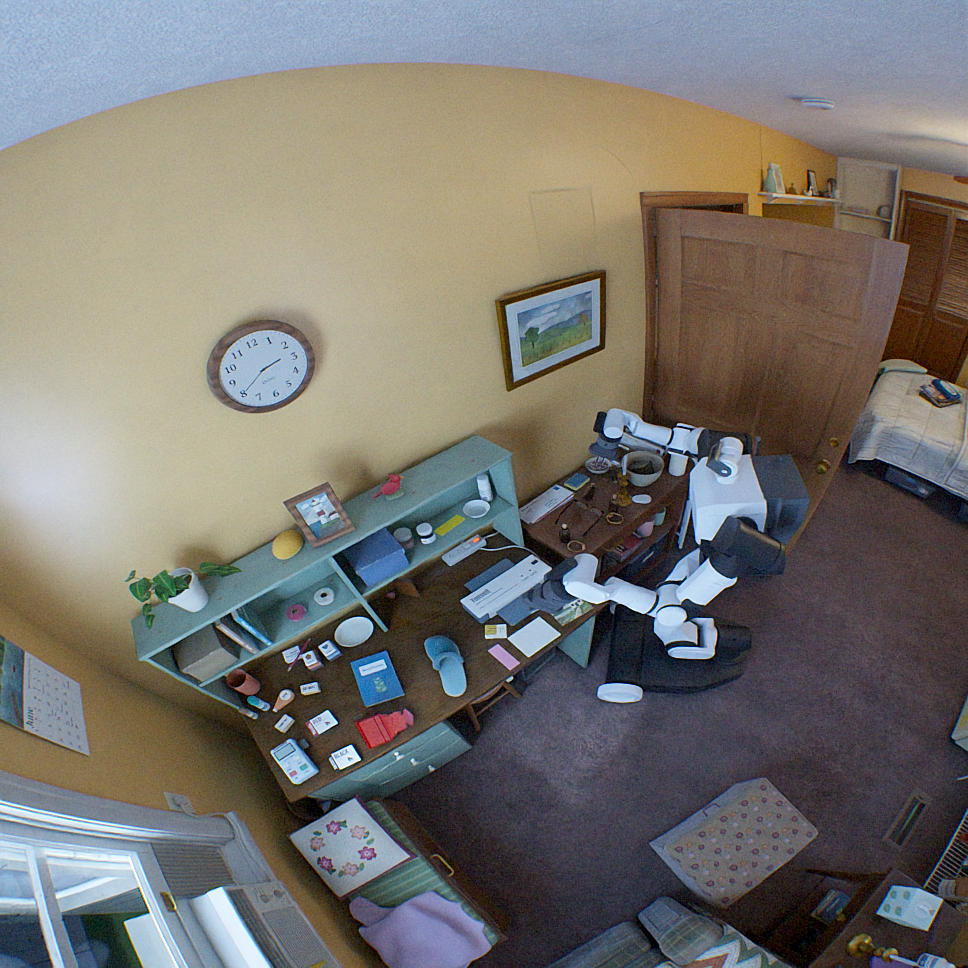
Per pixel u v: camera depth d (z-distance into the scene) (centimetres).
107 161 50.8
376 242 96.1
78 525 88.4
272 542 124.0
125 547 99.5
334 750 117.8
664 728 163.3
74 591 94.6
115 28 21.1
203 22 27.9
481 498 158.9
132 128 48.9
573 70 82.0
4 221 45.2
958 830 62.3
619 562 199.2
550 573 112.6
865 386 116.7
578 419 183.3
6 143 34.9
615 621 196.6
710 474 106.3
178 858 72.3
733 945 51.4
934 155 108.7
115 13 18.2
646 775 147.6
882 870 73.3
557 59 71.9
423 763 146.7
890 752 113.8
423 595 163.4
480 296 122.7
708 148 134.7
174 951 40.6
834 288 105.2
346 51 53.4
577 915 101.9
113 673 113.1
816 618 182.7
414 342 119.6
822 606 186.7
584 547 160.9
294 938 60.0
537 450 178.3
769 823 92.3
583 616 143.5
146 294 73.1
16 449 70.4
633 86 98.0
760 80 71.3
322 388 111.7
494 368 141.7
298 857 111.0
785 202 197.0
